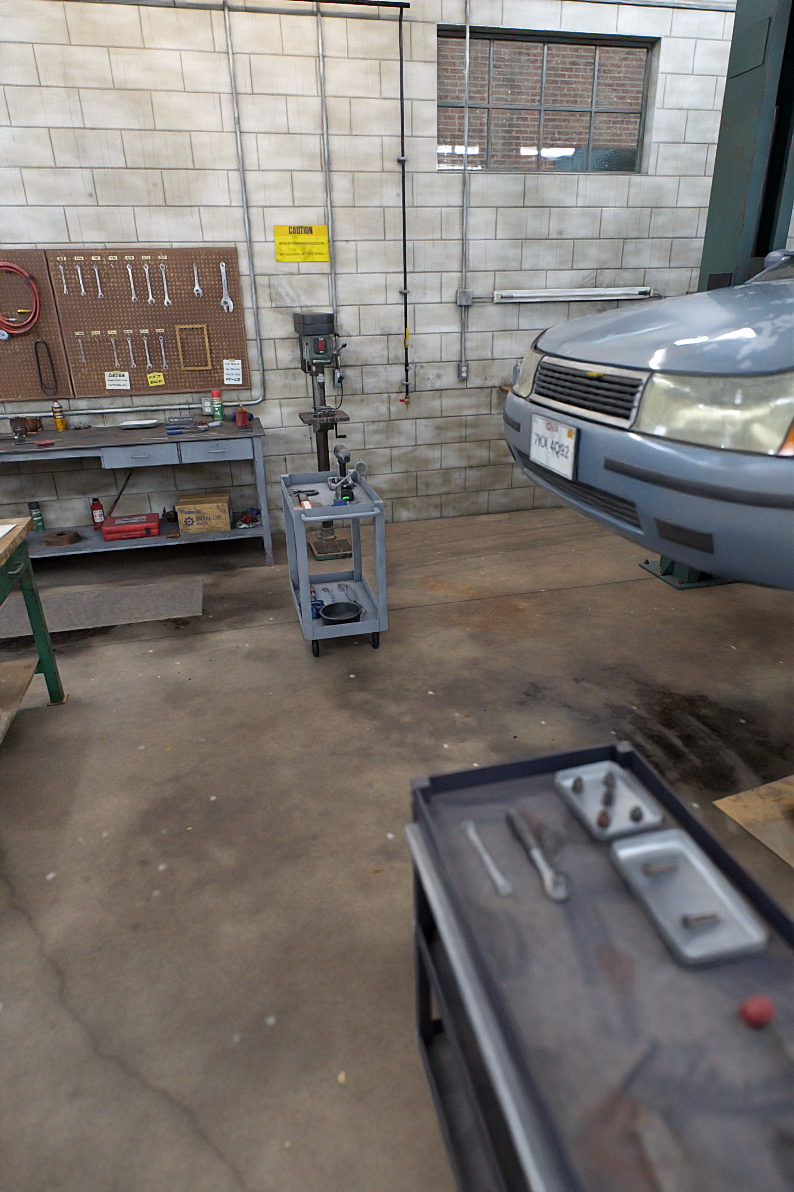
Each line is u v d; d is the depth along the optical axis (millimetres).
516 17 4458
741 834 2313
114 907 2095
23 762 2773
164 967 1901
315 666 3442
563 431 2093
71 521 5005
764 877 2142
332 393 5093
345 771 2671
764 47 3218
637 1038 865
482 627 3802
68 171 4216
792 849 2239
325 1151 1481
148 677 3380
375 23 4295
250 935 1990
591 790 1287
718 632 3679
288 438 5143
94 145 4197
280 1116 1547
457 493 5635
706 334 1825
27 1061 1673
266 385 4963
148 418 4862
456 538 5210
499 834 1197
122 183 4303
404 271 4823
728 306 2001
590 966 959
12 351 4489
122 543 4597
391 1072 1629
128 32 4031
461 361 5230
